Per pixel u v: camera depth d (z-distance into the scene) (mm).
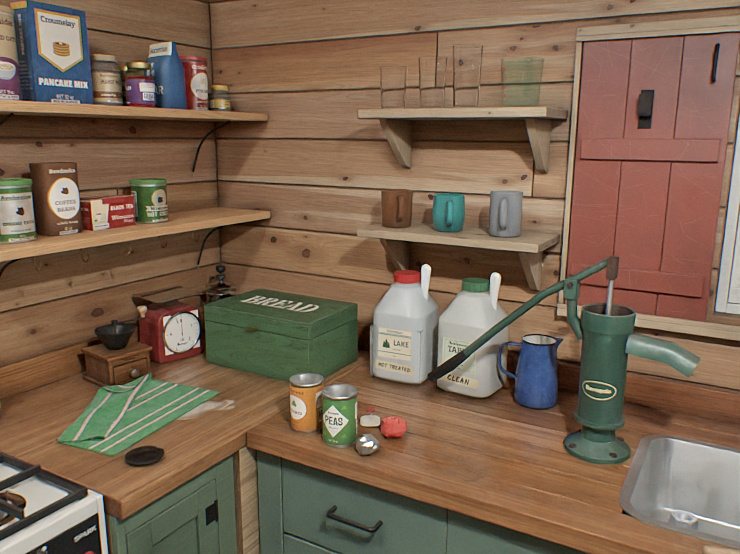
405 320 1652
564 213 1605
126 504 1155
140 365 1703
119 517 1157
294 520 1440
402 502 1282
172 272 2034
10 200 1393
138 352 1688
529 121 1462
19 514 1052
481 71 1645
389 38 1754
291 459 1369
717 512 1367
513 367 1724
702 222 1436
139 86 1609
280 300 1867
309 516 1415
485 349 1563
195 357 1889
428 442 1375
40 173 1484
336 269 1981
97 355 1649
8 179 1446
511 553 1180
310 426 1411
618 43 1454
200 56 2031
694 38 1379
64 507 1138
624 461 1300
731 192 1456
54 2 1599
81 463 1276
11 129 1543
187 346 1883
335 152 1906
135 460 1265
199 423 1457
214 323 1806
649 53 1427
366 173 1866
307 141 1948
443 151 1736
